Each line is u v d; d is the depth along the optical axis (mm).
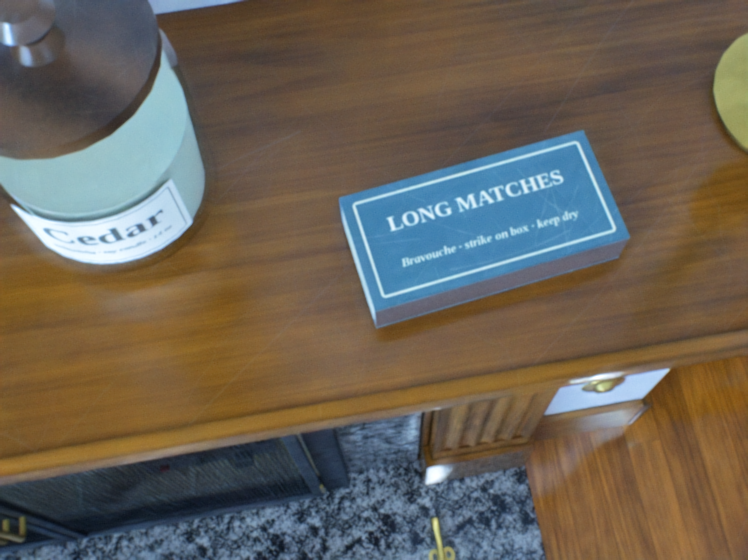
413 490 1695
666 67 468
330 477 1583
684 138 454
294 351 418
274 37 479
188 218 417
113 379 415
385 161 452
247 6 486
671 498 1687
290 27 481
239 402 410
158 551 1663
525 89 465
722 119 453
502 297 426
